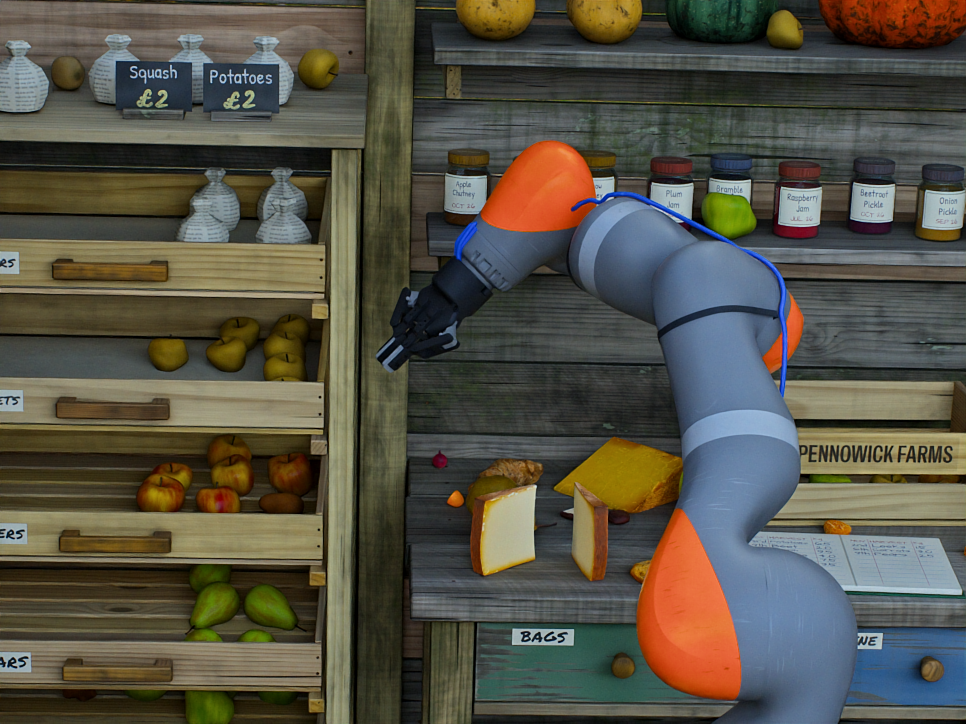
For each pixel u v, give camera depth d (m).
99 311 3.519
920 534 3.409
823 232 3.473
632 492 3.493
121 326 3.527
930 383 3.659
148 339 3.528
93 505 3.365
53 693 3.641
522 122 3.574
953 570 3.260
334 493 3.125
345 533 3.142
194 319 3.529
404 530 3.428
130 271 3.006
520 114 3.571
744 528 2.571
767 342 2.745
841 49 3.295
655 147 3.594
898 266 3.667
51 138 2.959
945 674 3.224
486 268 3.044
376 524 3.676
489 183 3.435
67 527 3.140
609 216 2.893
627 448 3.596
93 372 3.347
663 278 2.713
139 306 3.519
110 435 3.577
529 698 3.209
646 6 3.530
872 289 3.676
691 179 3.627
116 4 3.496
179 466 3.412
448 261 3.079
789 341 2.772
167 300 3.518
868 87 3.581
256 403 3.100
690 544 2.540
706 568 2.514
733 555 2.522
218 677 3.214
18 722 3.535
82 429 3.109
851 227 3.474
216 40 3.518
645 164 3.602
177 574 3.631
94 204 3.470
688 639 2.490
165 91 3.042
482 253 3.039
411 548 3.290
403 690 3.844
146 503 3.282
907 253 3.375
